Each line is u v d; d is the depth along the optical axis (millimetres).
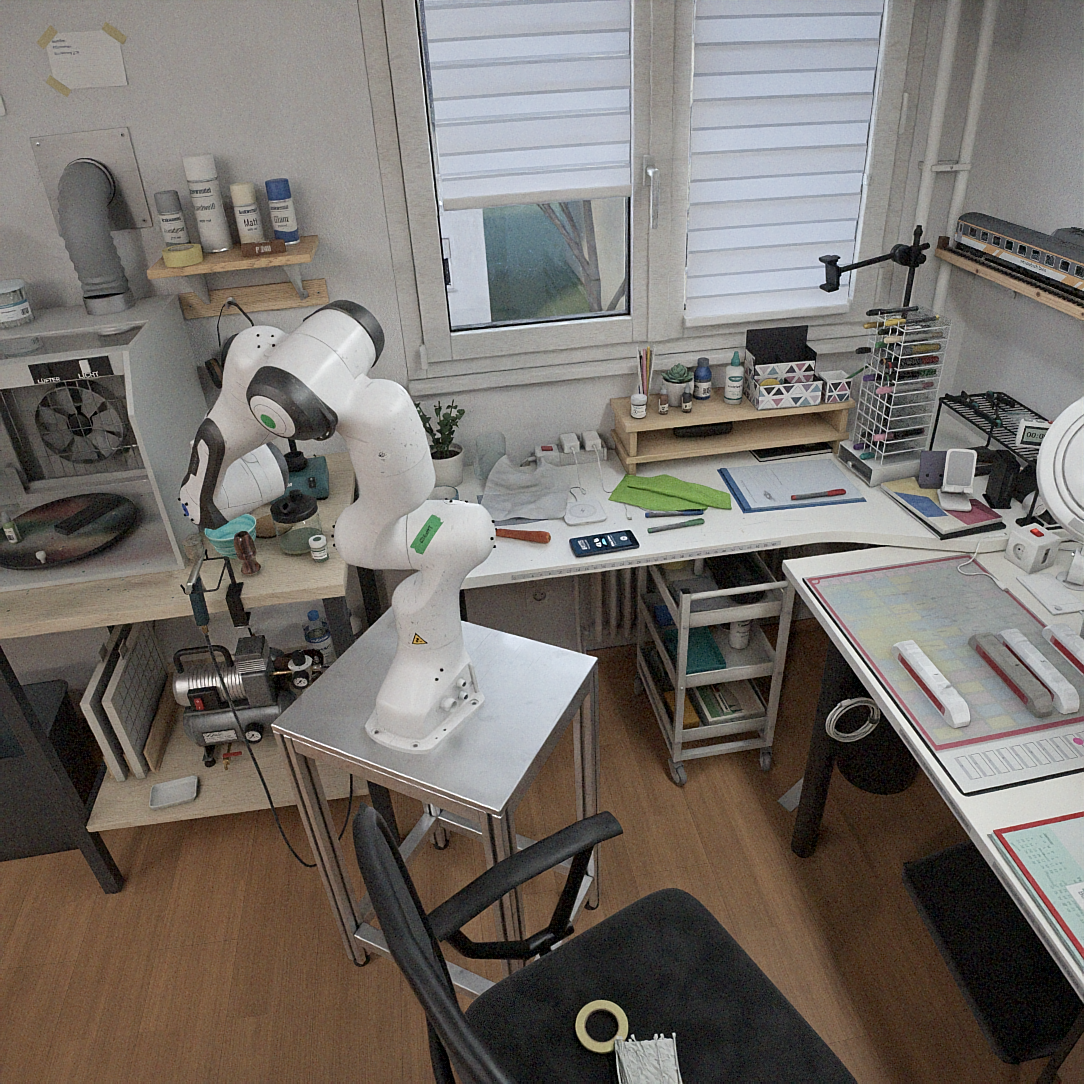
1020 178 1951
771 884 1954
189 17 1607
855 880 1948
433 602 1313
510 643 1588
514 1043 1206
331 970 1820
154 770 2003
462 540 1251
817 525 1889
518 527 1946
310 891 1998
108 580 1665
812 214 1980
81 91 1642
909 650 1498
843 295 2103
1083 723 1367
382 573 2378
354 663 1559
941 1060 1582
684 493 2002
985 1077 1547
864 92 1846
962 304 2216
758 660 2159
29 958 1858
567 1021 1235
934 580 1739
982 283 2153
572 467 2192
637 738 2384
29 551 1704
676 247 2001
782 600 1987
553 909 1930
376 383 1082
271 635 2431
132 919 1944
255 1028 1711
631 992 1270
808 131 1880
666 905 1393
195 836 2152
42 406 1867
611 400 2171
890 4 1779
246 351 1086
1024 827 1191
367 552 1262
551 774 2286
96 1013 1744
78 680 2407
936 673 1440
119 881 2002
